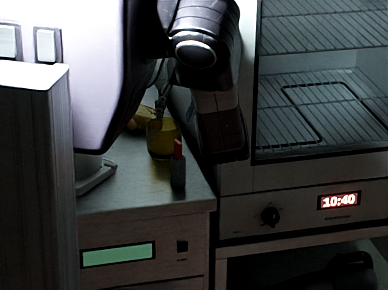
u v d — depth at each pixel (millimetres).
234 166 2278
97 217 2139
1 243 1500
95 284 2258
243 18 2127
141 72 1545
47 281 1517
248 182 2308
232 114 1695
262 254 2953
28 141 1417
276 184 2335
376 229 2474
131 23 1453
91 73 1474
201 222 2276
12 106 1397
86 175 2206
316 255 2962
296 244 2417
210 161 1809
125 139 2441
